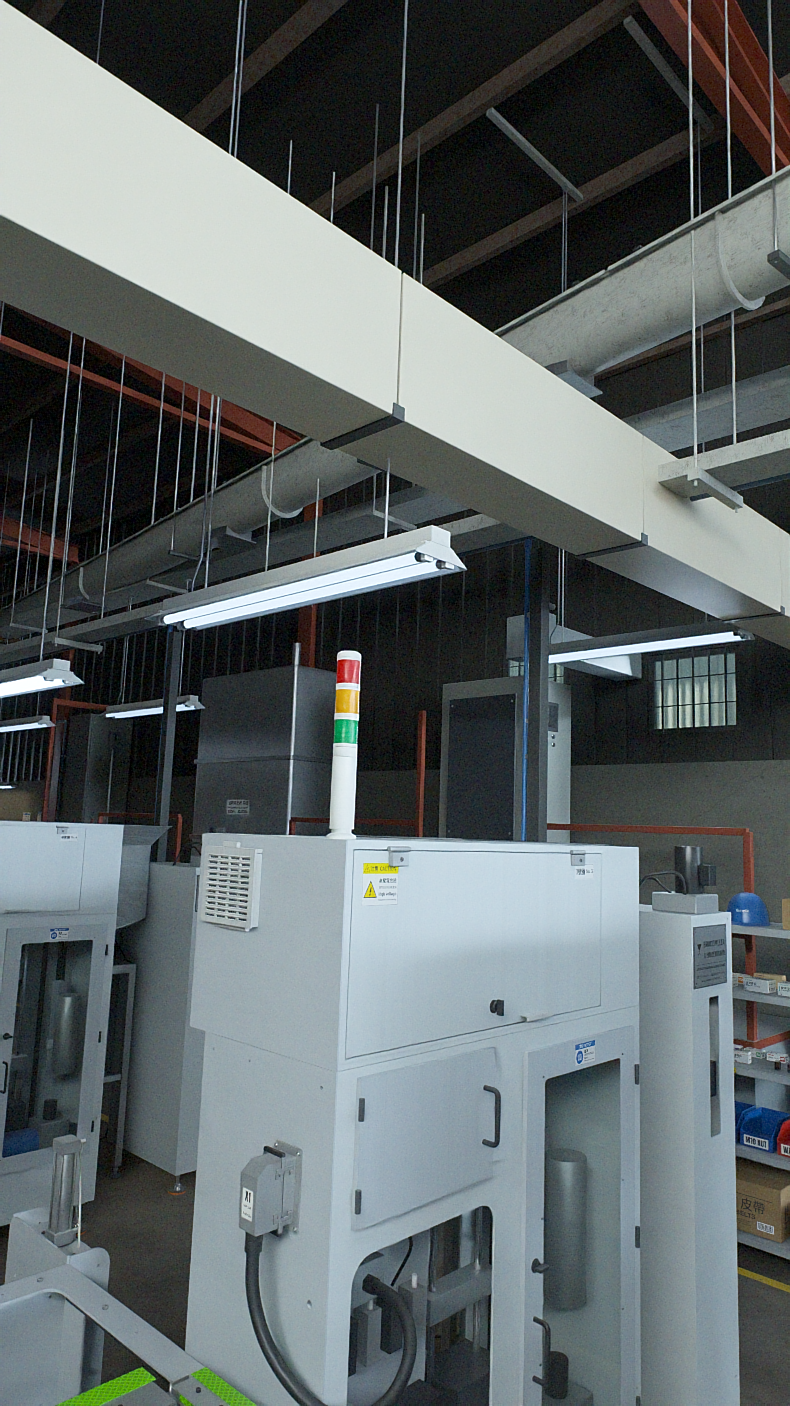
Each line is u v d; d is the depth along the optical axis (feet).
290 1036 5.784
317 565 8.381
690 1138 9.218
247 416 27.723
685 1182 9.195
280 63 16.553
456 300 22.243
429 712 24.866
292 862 5.992
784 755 18.038
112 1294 11.898
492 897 6.667
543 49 15.487
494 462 8.159
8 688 12.834
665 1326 9.146
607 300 11.366
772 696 18.359
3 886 13.161
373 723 26.288
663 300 10.763
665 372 21.082
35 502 37.683
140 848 16.597
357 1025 5.608
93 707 36.029
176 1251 13.159
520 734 19.597
